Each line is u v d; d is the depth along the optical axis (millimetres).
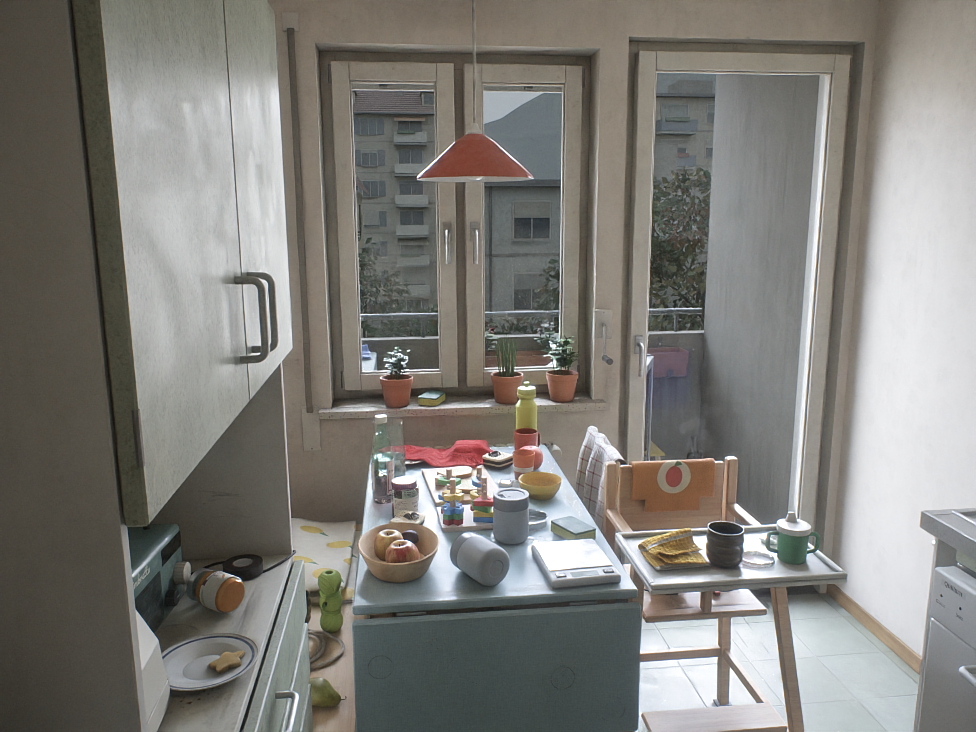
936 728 1635
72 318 550
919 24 2560
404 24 2602
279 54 2575
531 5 2637
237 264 933
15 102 520
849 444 3028
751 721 1904
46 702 602
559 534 1960
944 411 2490
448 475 2083
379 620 1613
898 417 2723
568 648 1664
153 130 624
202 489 1398
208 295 788
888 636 2793
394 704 1637
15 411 558
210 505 1406
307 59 2588
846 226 2939
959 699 1564
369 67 2691
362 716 1633
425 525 2044
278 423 1391
